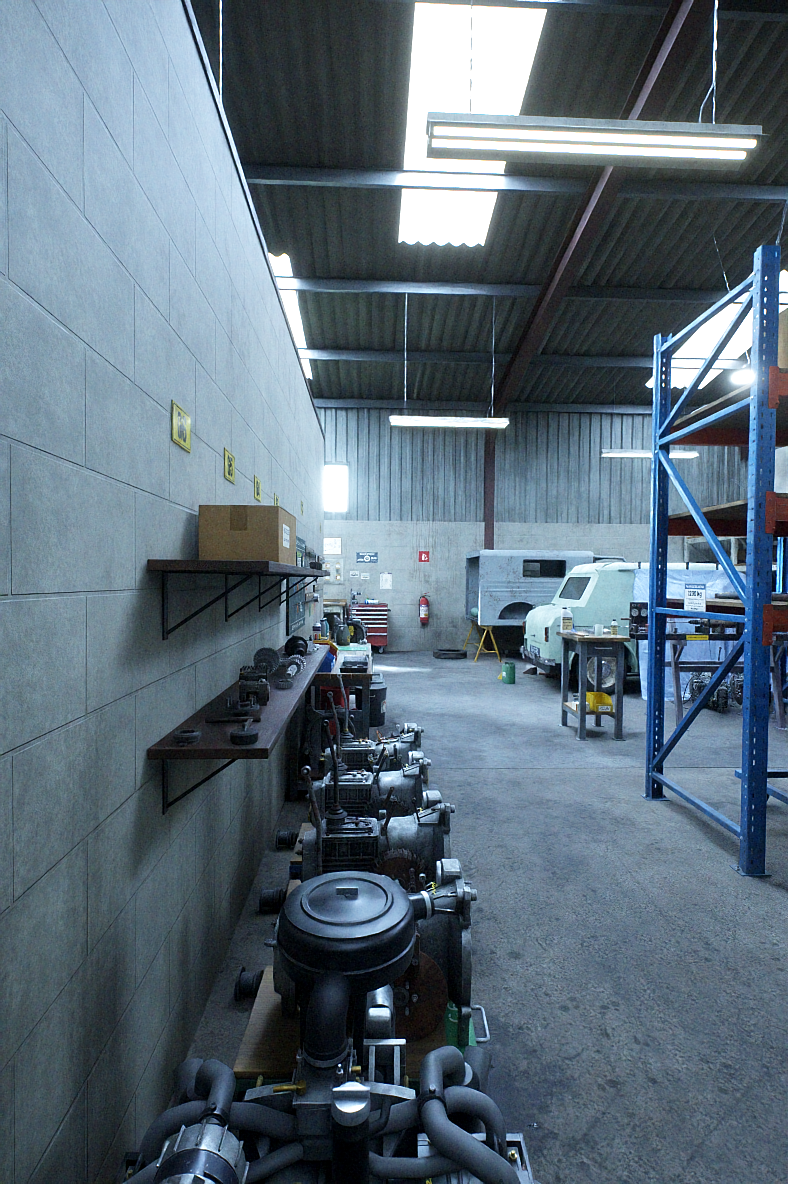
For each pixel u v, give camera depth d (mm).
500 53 4890
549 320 7679
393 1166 876
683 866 2800
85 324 1042
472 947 2168
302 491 4408
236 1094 1544
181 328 1568
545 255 7221
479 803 3565
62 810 975
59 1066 974
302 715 4521
